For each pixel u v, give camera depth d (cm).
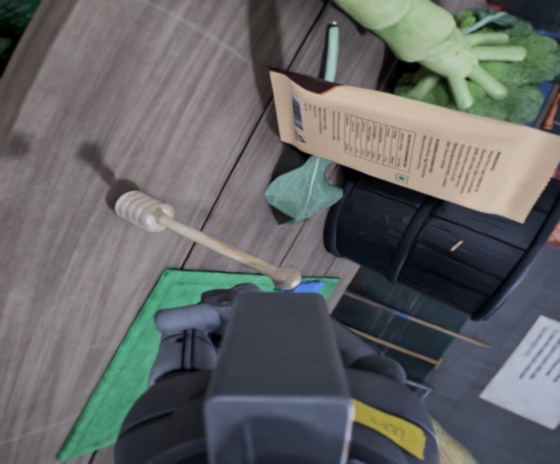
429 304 284.6
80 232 21.0
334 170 42.4
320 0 25.7
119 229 23.1
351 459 5.3
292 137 29.7
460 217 40.0
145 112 20.2
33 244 19.0
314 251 49.8
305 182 35.8
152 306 28.8
